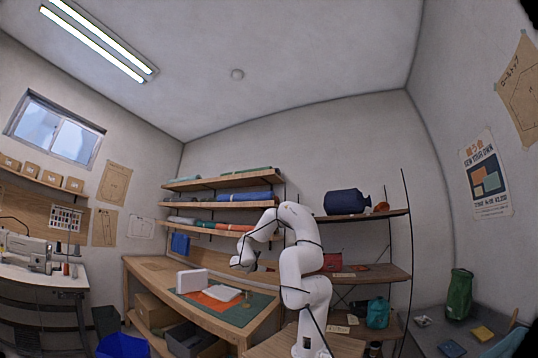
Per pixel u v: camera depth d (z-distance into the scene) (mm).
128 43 704
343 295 775
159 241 1626
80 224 866
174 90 1232
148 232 1520
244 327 519
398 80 910
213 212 1498
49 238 570
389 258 722
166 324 971
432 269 540
